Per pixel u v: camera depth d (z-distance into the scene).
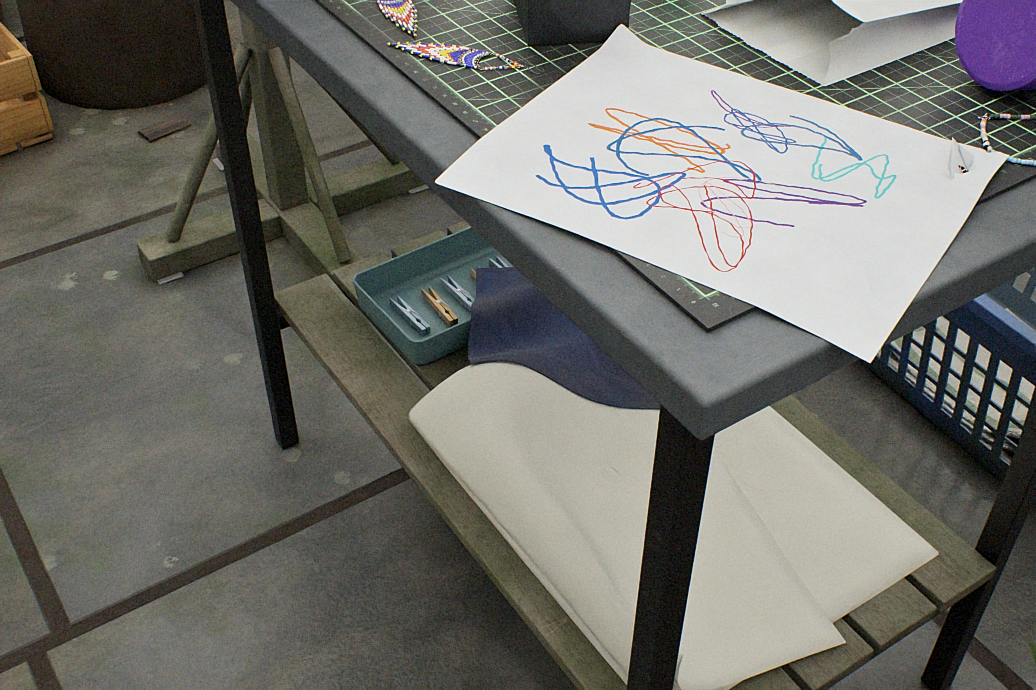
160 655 1.340
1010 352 1.407
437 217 1.975
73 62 2.168
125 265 1.874
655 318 0.616
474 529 1.175
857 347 0.601
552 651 1.076
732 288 0.628
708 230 0.667
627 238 0.661
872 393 1.664
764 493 1.207
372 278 1.424
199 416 1.624
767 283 0.631
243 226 1.332
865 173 0.711
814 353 0.600
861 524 1.177
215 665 1.330
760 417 1.281
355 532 1.474
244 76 1.857
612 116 0.759
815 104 0.771
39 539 1.463
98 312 1.788
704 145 0.733
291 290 1.454
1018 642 1.358
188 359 1.710
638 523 1.174
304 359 1.712
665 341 0.602
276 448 1.580
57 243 1.920
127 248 1.907
